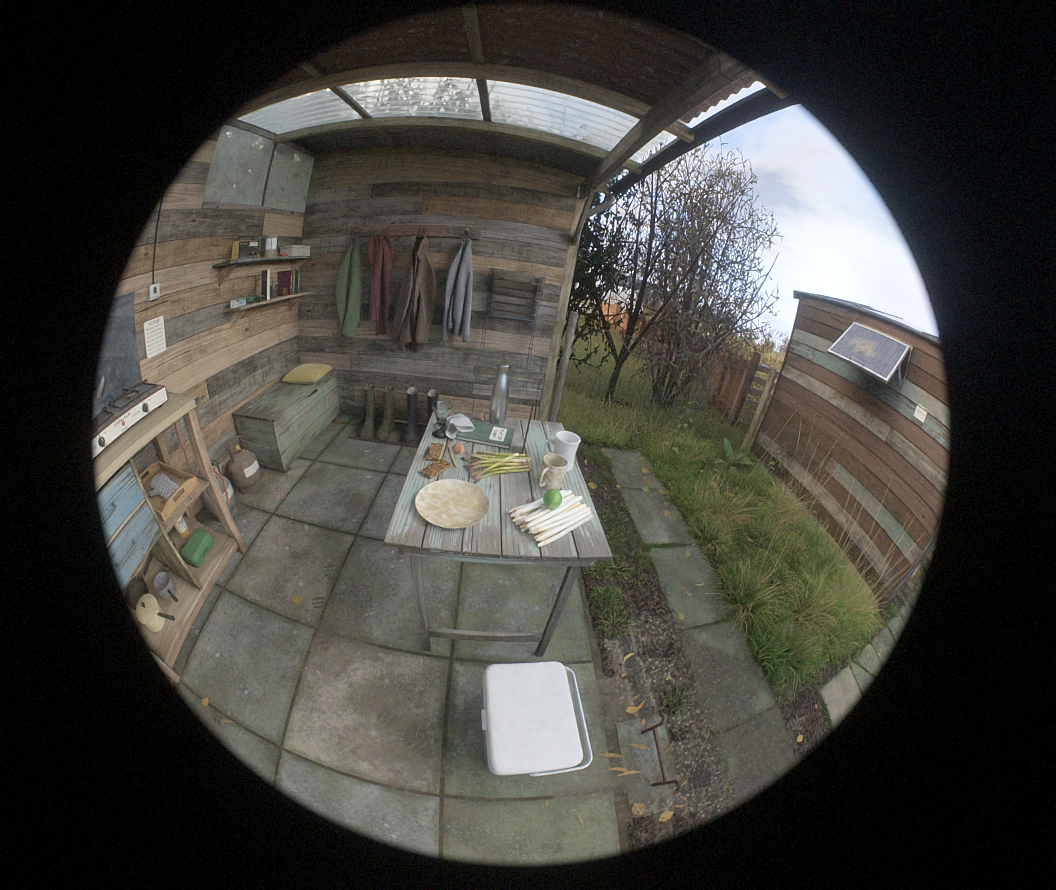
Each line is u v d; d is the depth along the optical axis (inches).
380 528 63.19
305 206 67.83
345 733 24.85
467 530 31.60
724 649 43.98
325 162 61.35
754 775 17.36
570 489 40.76
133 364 23.96
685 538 74.24
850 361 55.99
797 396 93.30
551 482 39.21
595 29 13.52
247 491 59.45
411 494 34.89
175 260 28.05
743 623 49.28
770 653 40.43
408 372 97.64
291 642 34.51
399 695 33.32
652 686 38.65
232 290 50.69
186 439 43.31
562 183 72.17
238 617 33.29
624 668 42.28
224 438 58.06
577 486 41.57
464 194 72.93
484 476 39.95
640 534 74.36
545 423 57.40
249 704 21.16
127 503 16.16
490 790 22.13
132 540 15.97
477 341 94.28
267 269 56.51
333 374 92.05
